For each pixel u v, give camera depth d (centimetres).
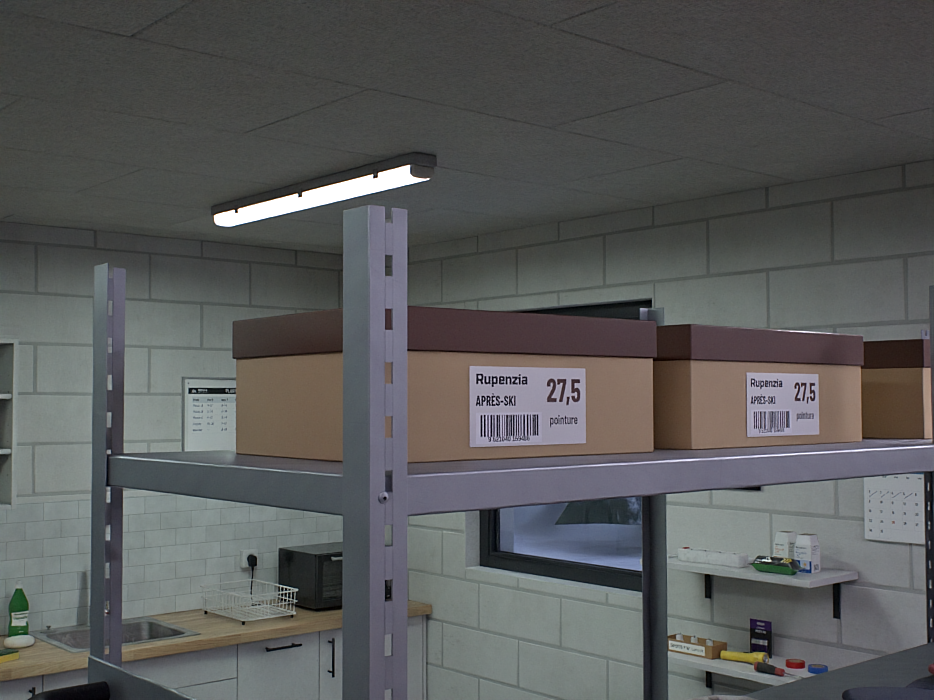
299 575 523.8
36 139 325.5
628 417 119.3
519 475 94.1
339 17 222.8
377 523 83.9
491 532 518.4
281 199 399.4
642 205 438.3
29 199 421.8
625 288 449.2
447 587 526.6
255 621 493.6
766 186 400.0
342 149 339.5
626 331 119.1
